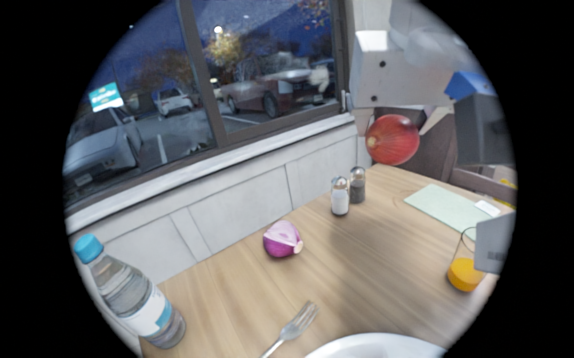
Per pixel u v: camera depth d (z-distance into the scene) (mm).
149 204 632
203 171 667
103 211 525
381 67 168
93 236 179
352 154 1172
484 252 122
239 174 788
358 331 250
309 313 279
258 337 262
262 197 905
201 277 367
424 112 240
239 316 293
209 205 771
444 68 112
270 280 343
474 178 541
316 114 989
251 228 932
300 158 952
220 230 839
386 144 238
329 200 521
